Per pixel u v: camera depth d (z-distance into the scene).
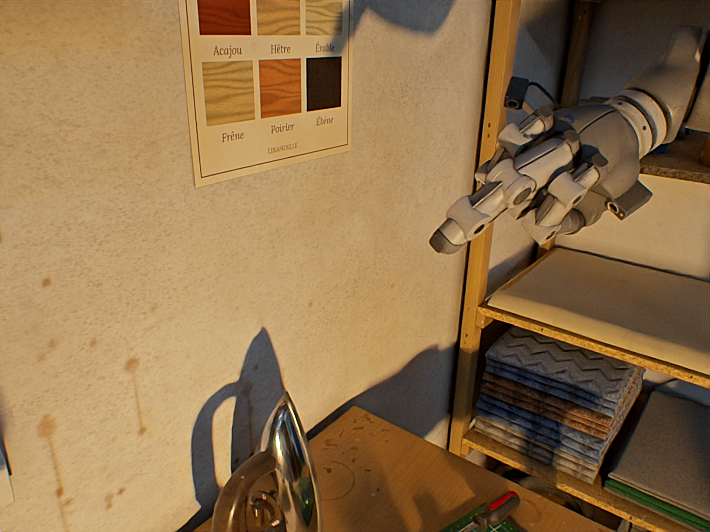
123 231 0.620
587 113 0.467
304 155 0.820
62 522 0.651
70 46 0.529
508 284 1.470
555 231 0.481
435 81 1.054
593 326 1.224
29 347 0.569
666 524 1.250
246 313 0.807
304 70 0.777
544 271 1.541
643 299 1.394
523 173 0.443
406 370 1.261
